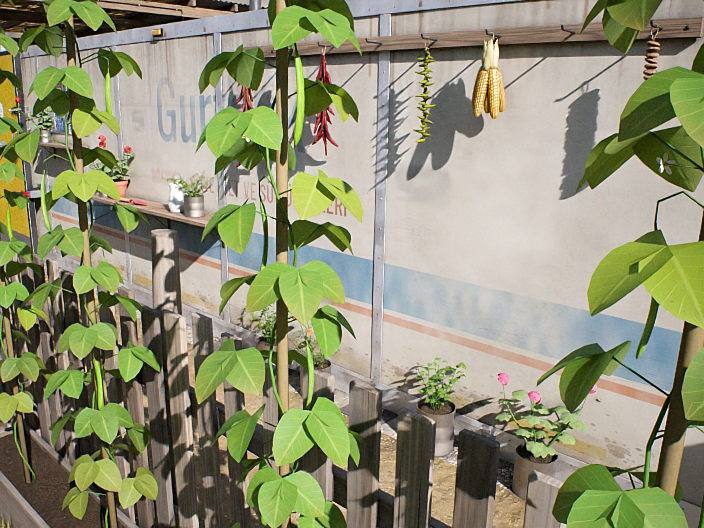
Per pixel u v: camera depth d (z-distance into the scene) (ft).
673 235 6.720
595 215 7.281
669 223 6.726
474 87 7.655
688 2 6.204
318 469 4.111
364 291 10.064
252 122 2.791
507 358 8.455
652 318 1.974
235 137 2.678
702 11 6.133
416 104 8.731
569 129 7.308
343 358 10.677
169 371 5.257
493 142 8.024
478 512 3.254
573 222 7.484
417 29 8.500
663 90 1.589
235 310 12.624
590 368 2.127
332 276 3.088
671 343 6.938
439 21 8.240
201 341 4.819
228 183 12.037
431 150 8.693
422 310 9.320
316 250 10.669
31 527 6.428
